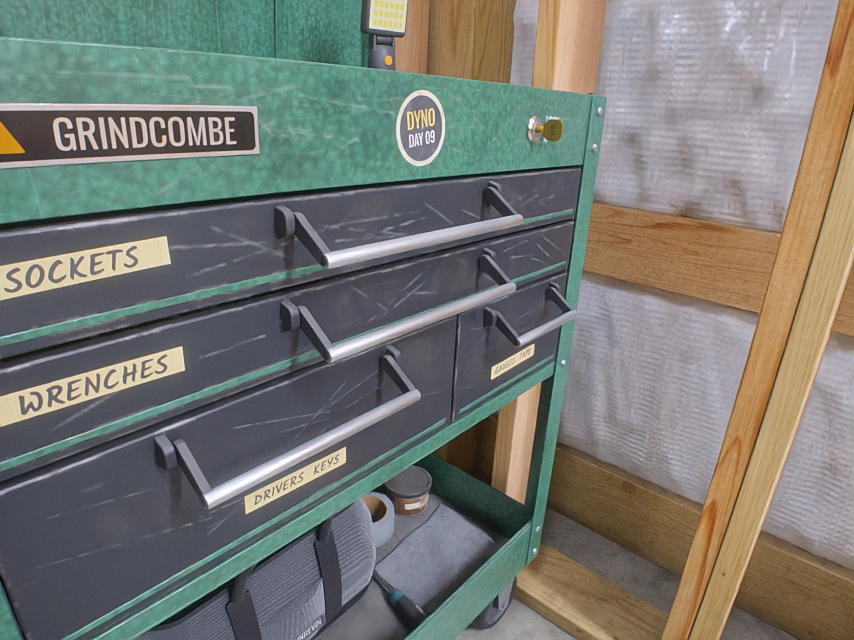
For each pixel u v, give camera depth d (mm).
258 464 427
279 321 404
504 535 1024
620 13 935
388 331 431
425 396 576
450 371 599
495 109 532
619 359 1126
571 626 1006
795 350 647
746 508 735
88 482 326
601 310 1134
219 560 423
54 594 327
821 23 781
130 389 331
